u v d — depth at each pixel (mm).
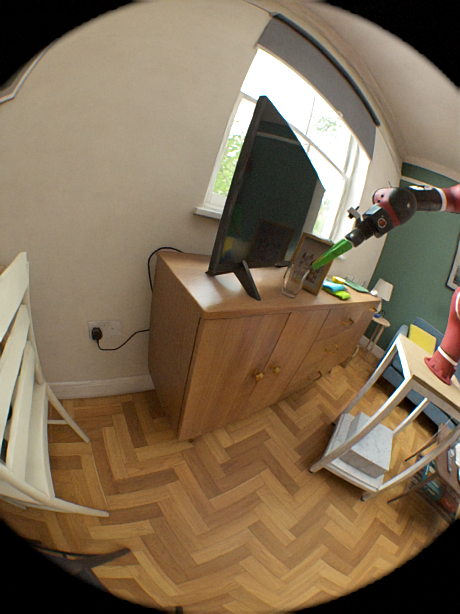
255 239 491
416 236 1584
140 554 200
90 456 529
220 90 444
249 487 627
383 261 2035
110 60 171
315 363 948
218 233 389
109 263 613
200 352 421
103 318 693
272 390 788
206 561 242
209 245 800
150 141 468
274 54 348
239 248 451
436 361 467
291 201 561
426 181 1247
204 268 608
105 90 263
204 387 500
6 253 343
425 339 1316
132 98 336
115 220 554
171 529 365
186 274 516
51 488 162
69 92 187
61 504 142
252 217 433
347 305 781
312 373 1016
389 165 1290
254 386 668
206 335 405
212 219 746
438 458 318
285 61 392
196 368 441
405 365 523
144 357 899
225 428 923
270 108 277
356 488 585
